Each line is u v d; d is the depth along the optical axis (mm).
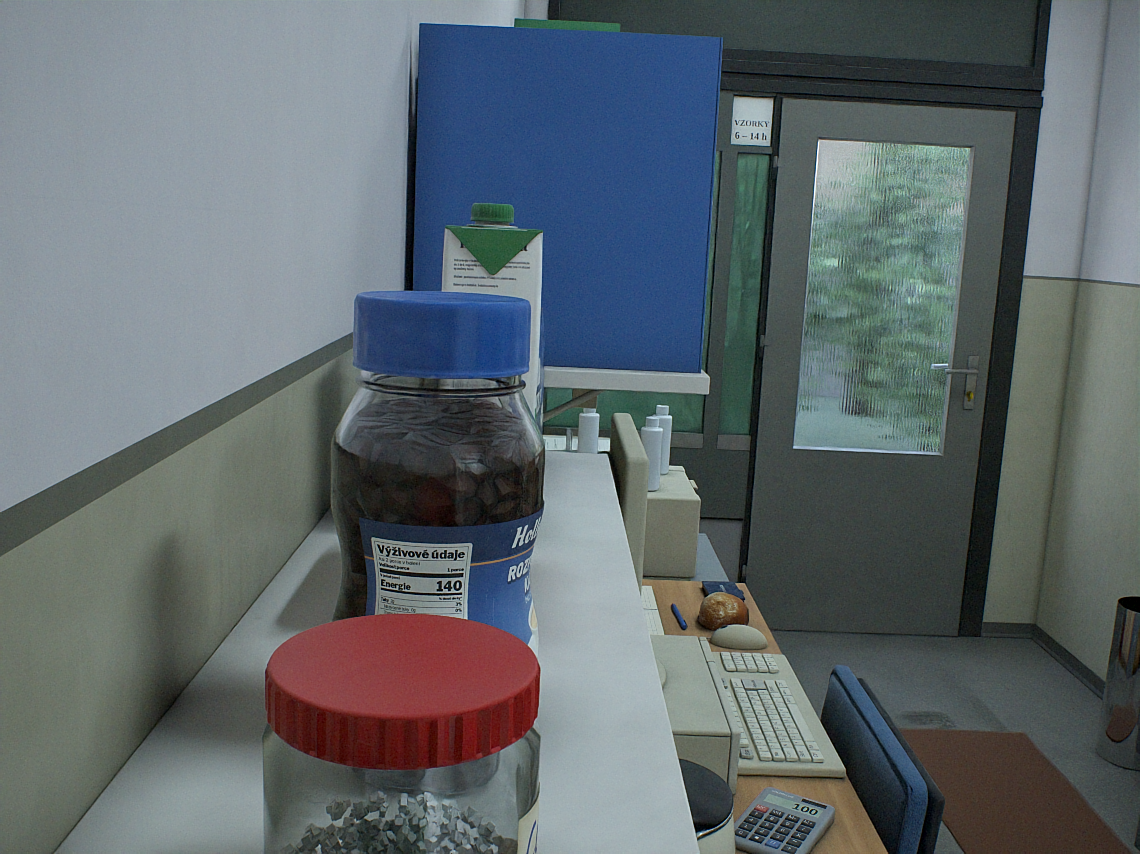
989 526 4245
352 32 754
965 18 3943
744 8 3933
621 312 1078
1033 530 4260
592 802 379
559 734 430
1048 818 2934
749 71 3937
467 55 1037
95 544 358
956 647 4202
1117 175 3825
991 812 2956
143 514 400
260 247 545
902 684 3824
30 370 307
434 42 1036
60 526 331
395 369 382
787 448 4168
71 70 323
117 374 370
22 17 291
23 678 310
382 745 261
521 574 410
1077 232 4061
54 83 312
